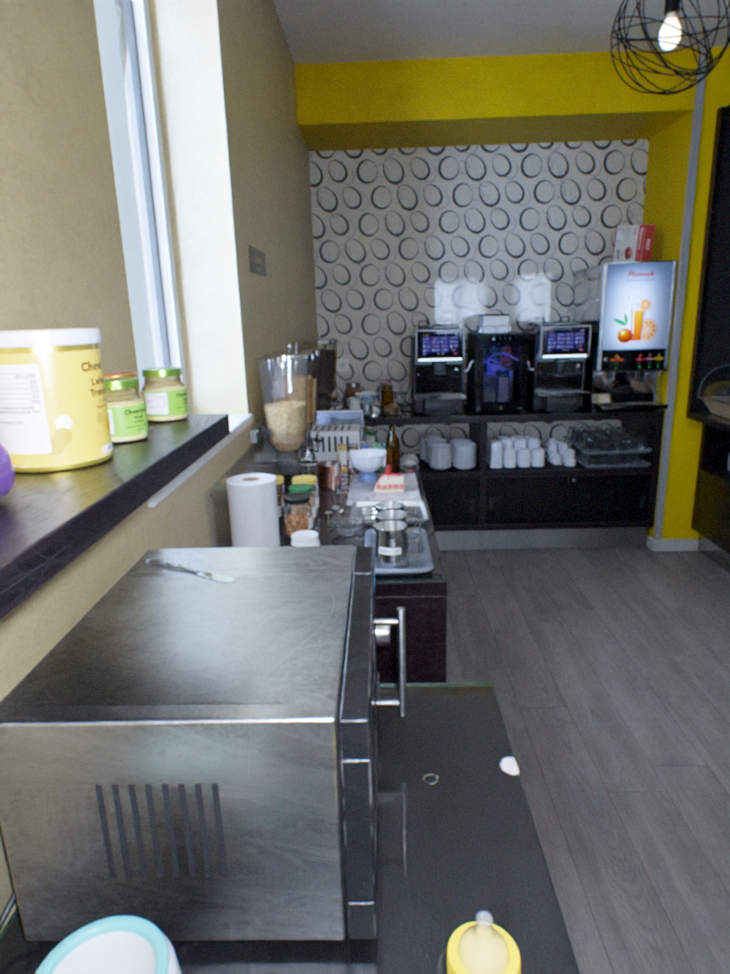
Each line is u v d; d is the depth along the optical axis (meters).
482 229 4.249
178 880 0.641
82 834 0.628
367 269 4.329
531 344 4.097
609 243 4.256
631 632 3.122
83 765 0.607
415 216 4.236
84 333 0.584
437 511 4.157
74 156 0.914
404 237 4.272
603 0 2.869
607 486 4.092
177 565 0.949
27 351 0.558
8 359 0.558
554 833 1.942
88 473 0.580
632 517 4.142
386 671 1.642
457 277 4.331
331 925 0.652
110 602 0.846
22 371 0.561
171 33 1.785
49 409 0.574
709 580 3.681
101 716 0.602
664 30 1.979
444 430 4.606
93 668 0.686
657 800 2.059
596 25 3.123
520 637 3.106
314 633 0.747
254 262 2.213
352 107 3.531
